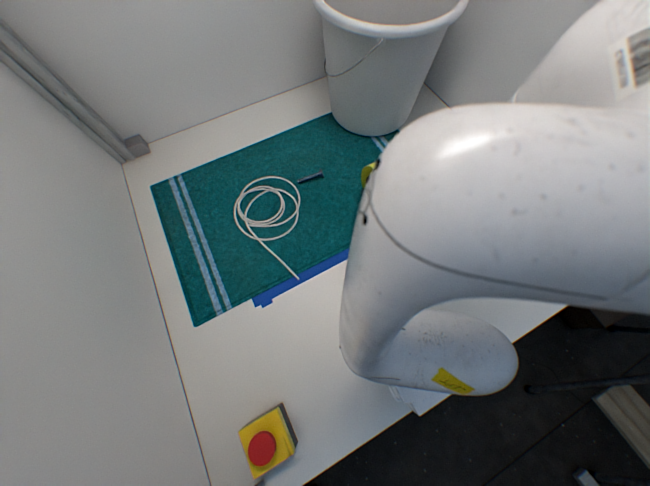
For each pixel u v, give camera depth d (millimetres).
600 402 865
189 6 513
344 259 562
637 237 74
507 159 76
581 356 1162
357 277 130
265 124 720
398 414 450
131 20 490
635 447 819
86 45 488
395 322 129
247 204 615
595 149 74
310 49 702
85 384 301
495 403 1097
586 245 76
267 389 468
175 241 580
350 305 156
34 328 277
